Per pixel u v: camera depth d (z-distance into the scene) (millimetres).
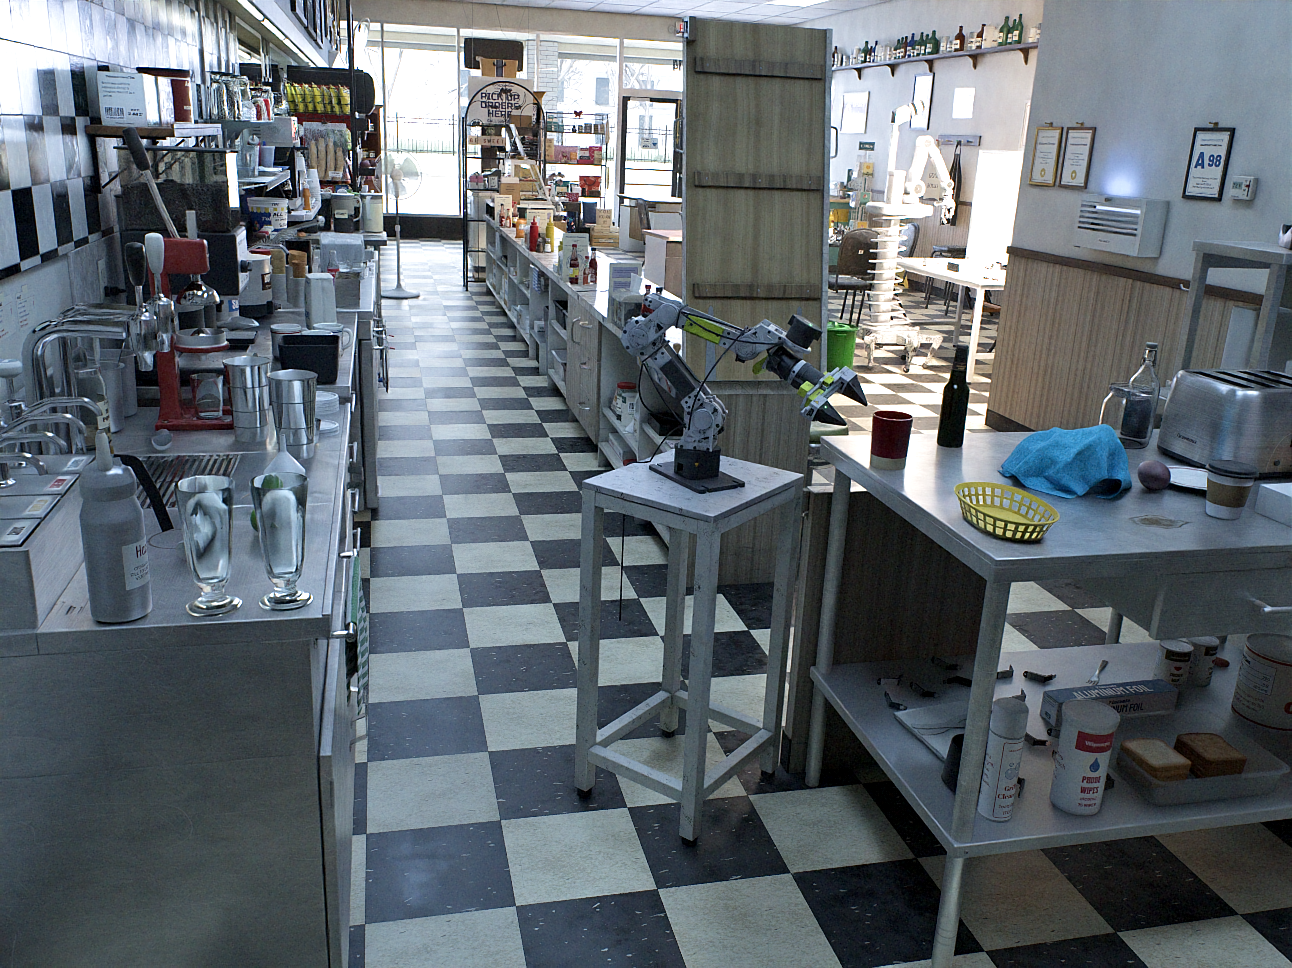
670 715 2926
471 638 3478
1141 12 5078
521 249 7809
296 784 1659
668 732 2948
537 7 15330
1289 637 2557
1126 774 2240
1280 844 2613
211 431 2494
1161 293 4998
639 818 2599
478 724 2977
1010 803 2092
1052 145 5764
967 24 11309
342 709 2036
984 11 10987
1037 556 1839
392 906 2269
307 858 1701
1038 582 4145
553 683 3217
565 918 2257
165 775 1606
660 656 3415
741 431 3820
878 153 13406
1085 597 4024
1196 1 4736
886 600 2723
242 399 2381
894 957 2191
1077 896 2396
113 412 2426
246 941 1721
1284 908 2388
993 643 1908
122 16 3193
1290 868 2525
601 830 2548
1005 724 2040
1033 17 10175
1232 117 4557
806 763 2754
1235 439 2322
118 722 1565
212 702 1588
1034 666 2746
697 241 3624
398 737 2896
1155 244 4984
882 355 8525
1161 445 2516
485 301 10295
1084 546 1897
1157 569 1903
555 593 3846
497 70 14780
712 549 2280
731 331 2355
